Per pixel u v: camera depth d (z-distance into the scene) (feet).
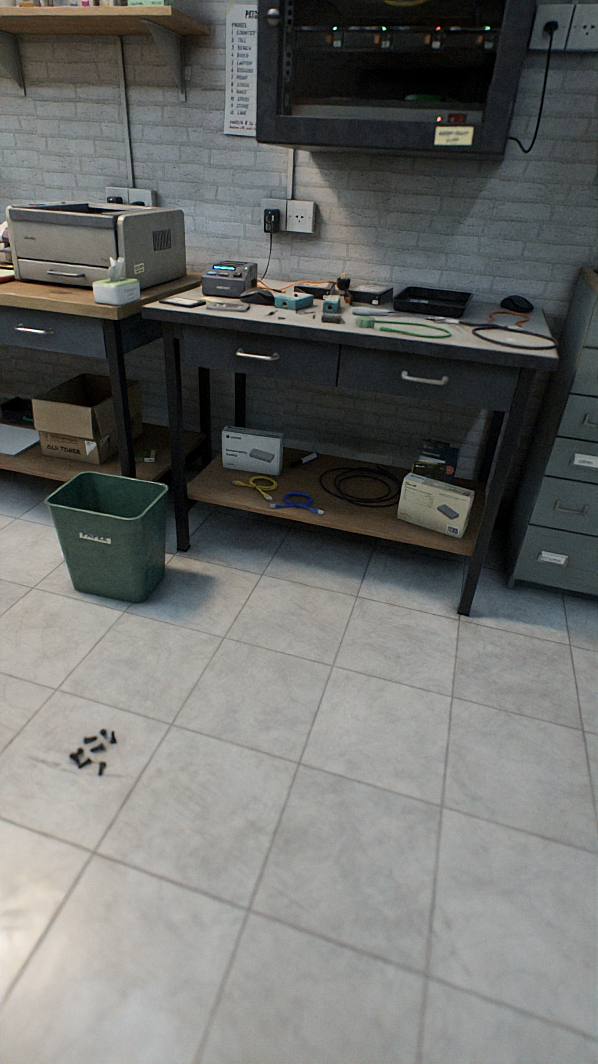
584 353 4.531
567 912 3.265
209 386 6.957
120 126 5.971
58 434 6.215
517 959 3.054
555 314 5.647
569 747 4.229
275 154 5.678
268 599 5.501
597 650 5.136
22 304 4.876
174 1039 2.700
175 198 6.164
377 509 5.771
